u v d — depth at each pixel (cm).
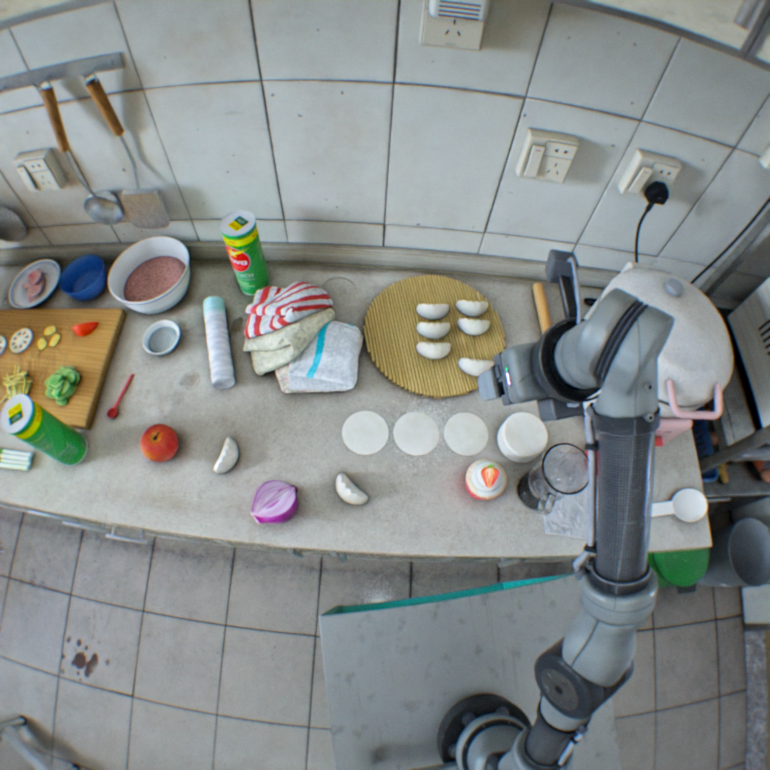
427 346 81.9
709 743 109.6
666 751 110.2
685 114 56.2
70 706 113.2
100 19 47.7
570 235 84.3
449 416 80.2
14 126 62.0
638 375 24.6
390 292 91.1
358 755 65.4
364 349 85.9
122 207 79.3
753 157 59.6
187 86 59.4
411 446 77.2
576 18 46.8
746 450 73.5
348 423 78.9
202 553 141.1
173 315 88.5
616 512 28.0
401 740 66.9
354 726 67.9
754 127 54.6
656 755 109.9
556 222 81.6
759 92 49.0
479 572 141.2
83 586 132.7
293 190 79.2
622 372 25.0
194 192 79.5
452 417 80.0
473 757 54.8
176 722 115.1
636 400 25.7
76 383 77.4
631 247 84.9
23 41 48.2
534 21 48.3
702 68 48.7
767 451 77.8
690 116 56.2
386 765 64.6
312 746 114.6
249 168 74.6
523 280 95.1
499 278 95.1
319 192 79.5
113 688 118.1
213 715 117.3
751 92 49.4
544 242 86.9
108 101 58.3
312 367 78.3
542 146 63.4
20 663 117.6
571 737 35.9
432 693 70.9
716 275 83.6
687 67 49.2
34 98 57.7
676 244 82.0
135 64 55.1
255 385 81.9
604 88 55.5
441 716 68.9
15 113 59.6
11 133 63.2
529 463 76.4
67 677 117.7
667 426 66.3
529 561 129.7
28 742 104.7
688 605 133.9
